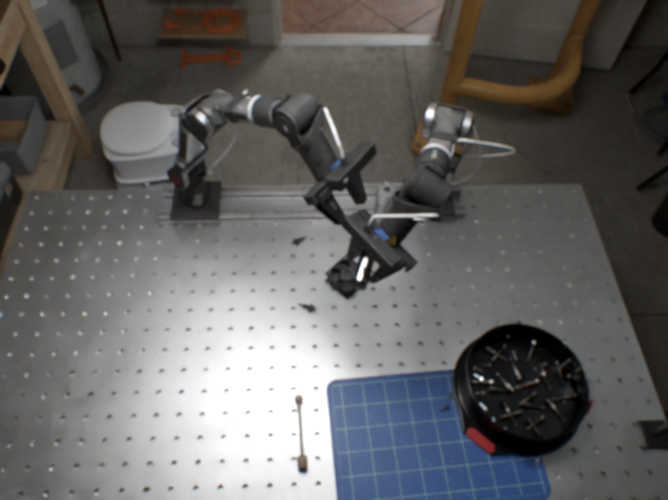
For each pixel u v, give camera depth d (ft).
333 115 9.602
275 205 5.240
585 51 10.124
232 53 10.369
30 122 7.567
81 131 8.526
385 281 4.829
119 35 10.276
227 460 4.002
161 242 4.986
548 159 9.180
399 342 4.526
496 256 4.996
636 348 4.550
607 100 9.978
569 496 3.930
